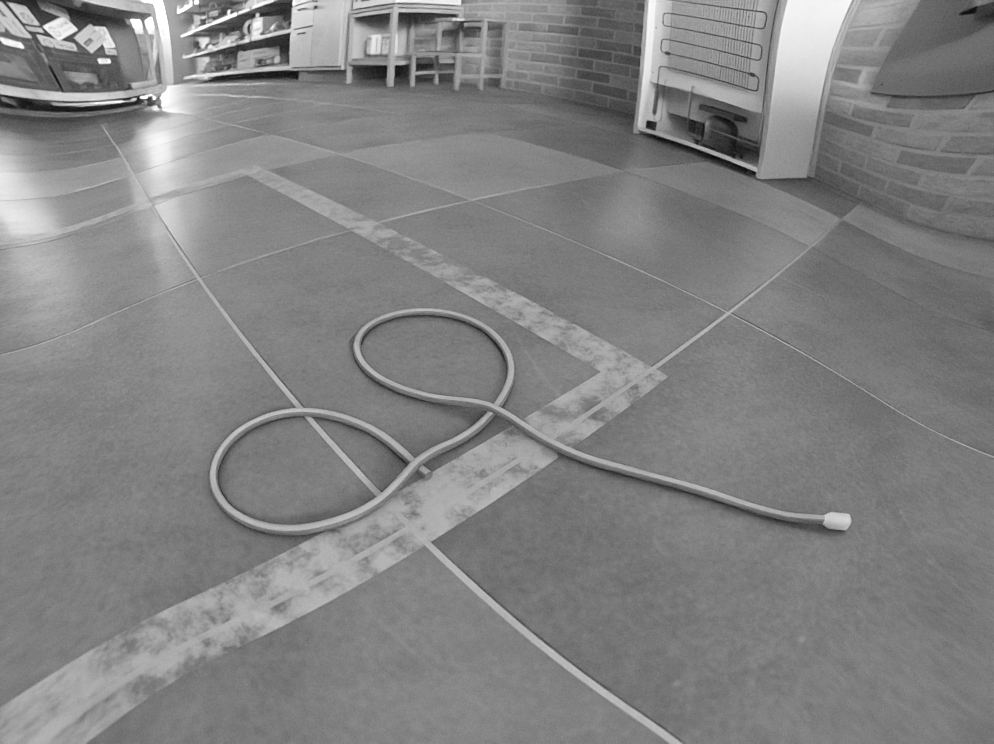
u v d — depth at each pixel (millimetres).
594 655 275
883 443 438
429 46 3154
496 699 249
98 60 2758
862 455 424
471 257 729
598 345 560
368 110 1900
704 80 1504
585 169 1213
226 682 230
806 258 880
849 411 485
